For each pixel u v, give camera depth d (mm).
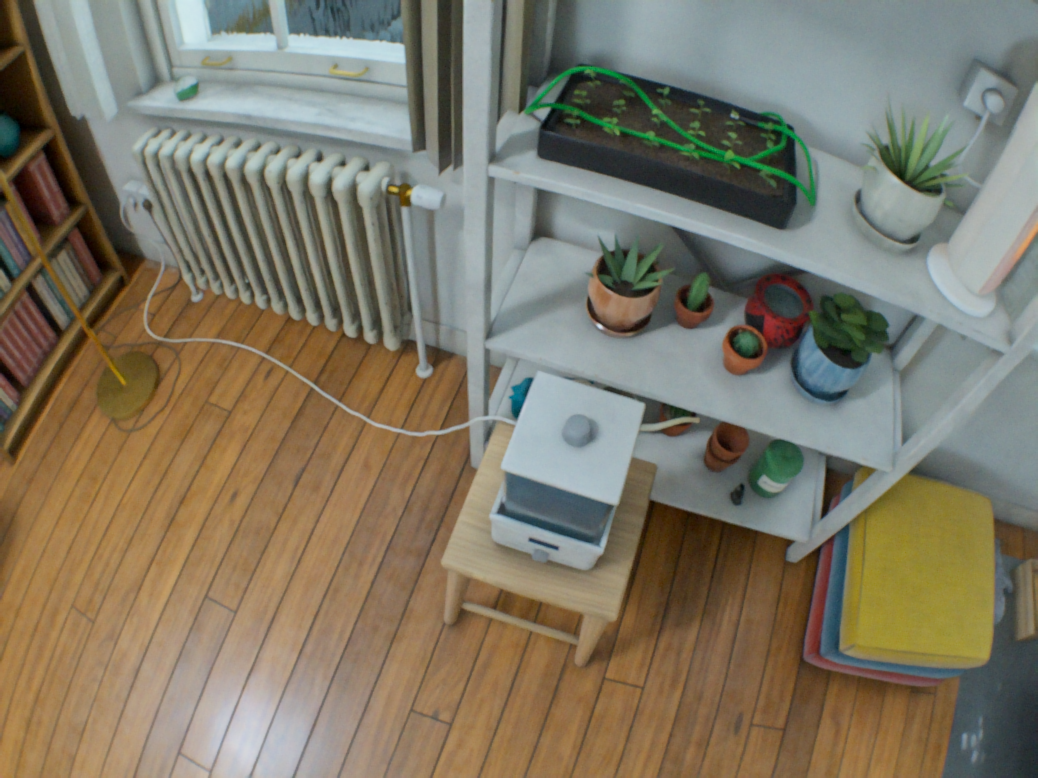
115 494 1482
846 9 729
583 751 1238
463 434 1676
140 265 1954
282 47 1213
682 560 1512
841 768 1187
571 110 832
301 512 1519
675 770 1211
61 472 1492
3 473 1455
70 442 1551
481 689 1312
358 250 1374
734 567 1504
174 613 1326
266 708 1229
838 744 1226
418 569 1465
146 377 1676
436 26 848
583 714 1289
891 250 805
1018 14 573
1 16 955
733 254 1215
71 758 1030
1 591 1246
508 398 1542
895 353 1196
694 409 1122
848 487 1459
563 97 885
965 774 1117
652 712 1294
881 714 1263
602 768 1214
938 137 709
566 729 1267
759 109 939
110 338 1772
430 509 1553
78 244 1641
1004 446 1328
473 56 693
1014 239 634
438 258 1517
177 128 1390
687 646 1388
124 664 1223
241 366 1747
